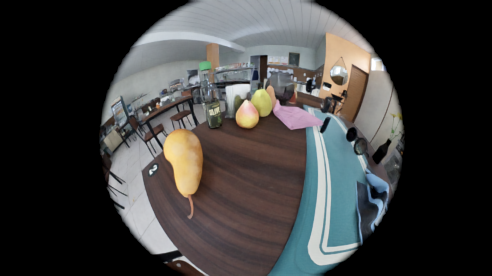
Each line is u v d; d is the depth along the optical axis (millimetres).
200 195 106
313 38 1183
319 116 360
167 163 143
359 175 103
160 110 664
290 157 170
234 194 114
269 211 94
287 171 144
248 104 212
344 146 187
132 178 515
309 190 110
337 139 215
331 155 164
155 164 133
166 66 2293
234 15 664
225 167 151
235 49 2833
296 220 78
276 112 327
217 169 147
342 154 163
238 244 57
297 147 192
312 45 1674
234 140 211
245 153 179
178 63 2820
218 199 106
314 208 86
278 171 145
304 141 209
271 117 314
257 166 155
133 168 656
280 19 754
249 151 183
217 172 142
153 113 588
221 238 62
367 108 980
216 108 211
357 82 1019
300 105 485
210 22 759
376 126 689
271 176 138
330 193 97
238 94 275
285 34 1490
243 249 52
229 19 802
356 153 152
